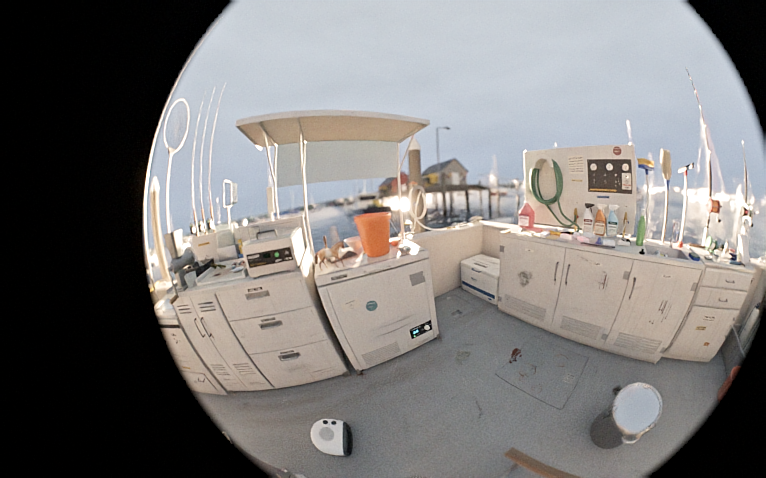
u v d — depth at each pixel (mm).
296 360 604
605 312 918
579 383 713
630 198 1042
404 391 823
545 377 859
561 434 394
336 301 839
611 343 847
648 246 848
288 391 482
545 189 1661
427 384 902
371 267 985
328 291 808
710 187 422
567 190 1488
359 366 909
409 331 1188
